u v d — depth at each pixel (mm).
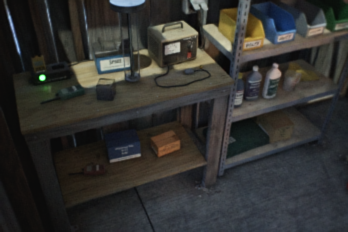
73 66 2012
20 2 1834
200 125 2892
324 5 2177
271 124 2597
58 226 2101
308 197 2391
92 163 2272
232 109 2164
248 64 2714
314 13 2171
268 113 2695
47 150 1743
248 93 2296
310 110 3118
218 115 2073
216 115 2066
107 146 2208
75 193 2088
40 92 1817
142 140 2441
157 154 2320
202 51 2157
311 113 3085
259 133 2651
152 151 2360
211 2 2270
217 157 2304
